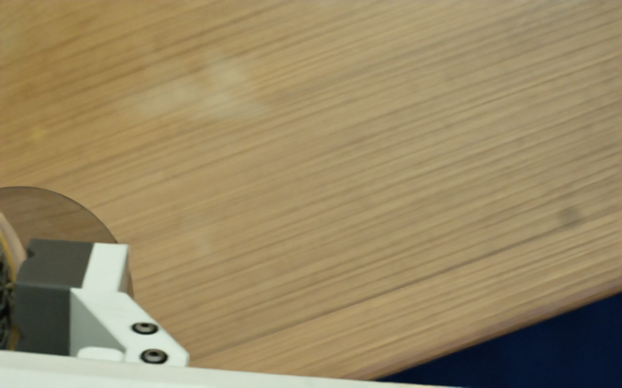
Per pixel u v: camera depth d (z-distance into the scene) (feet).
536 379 3.848
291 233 0.956
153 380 0.517
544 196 0.947
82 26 0.976
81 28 0.976
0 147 0.974
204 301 0.957
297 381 0.530
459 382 3.861
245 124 0.964
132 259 0.962
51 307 0.639
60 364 0.523
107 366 0.526
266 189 0.959
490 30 0.957
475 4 0.959
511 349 3.858
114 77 0.972
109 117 0.970
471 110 0.954
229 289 0.956
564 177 0.947
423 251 0.950
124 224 0.964
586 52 0.952
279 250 0.956
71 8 0.977
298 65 0.964
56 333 0.645
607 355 3.839
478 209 0.949
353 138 0.958
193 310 0.957
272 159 0.961
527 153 0.949
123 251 0.671
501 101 0.953
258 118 0.963
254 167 0.961
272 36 0.967
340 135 0.959
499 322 0.944
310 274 0.953
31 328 0.644
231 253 0.958
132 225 0.964
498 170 0.950
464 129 0.953
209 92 0.967
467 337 0.945
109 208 0.966
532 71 0.953
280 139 0.961
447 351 0.948
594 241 0.942
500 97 0.953
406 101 0.957
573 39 0.953
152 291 0.960
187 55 0.970
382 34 0.962
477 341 0.947
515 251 0.945
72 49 0.975
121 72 0.972
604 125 0.947
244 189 0.960
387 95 0.958
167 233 0.962
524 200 0.947
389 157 0.955
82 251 0.668
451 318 0.945
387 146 0.956
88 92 0.972
